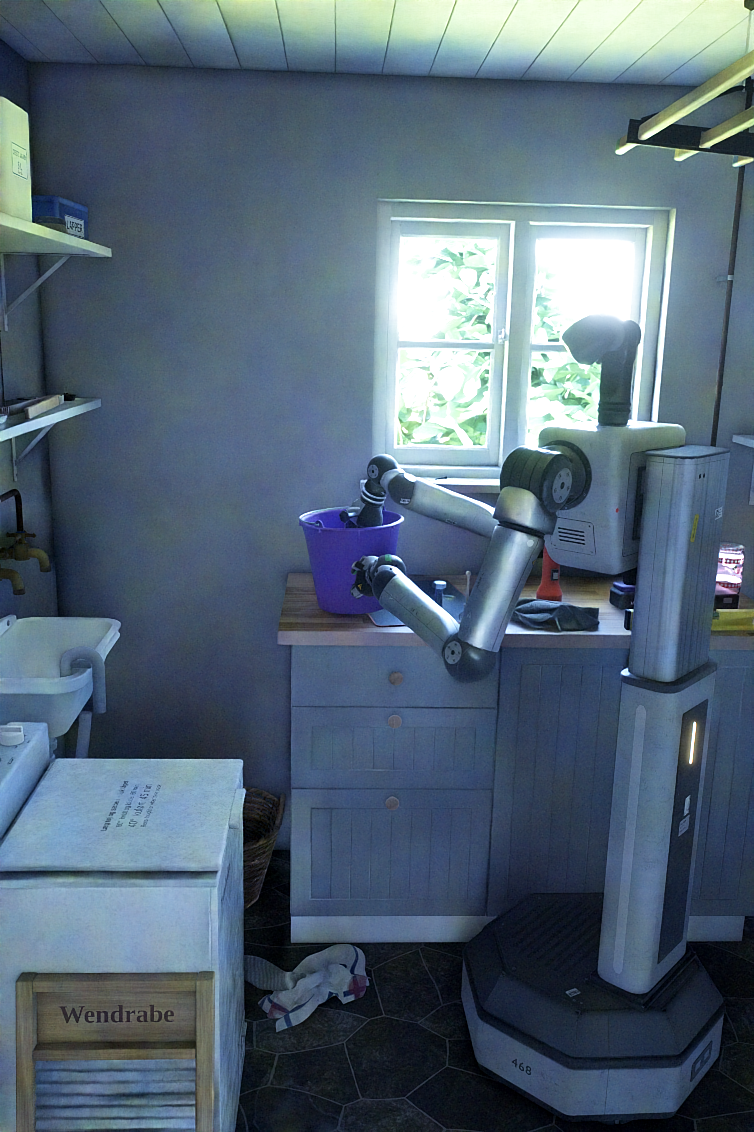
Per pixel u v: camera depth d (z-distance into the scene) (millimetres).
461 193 2648
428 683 2405
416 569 2886
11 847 1637
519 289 2771
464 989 2288
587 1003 2021
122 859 1609
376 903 2540
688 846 2054
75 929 1599
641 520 1871
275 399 2755
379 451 2861
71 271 2653
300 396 2756
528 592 2721
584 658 2407
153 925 1603
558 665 2409
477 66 2466
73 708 2165
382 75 2572
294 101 2578
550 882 2547
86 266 2652
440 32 2188
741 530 2900
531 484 1776
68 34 2279
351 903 2537
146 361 2716
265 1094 2105
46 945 1603
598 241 2805
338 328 2717
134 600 2872
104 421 2749
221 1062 1693
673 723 1892
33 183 2588
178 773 1919
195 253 2655
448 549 2876
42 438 2698
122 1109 1619
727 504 2880
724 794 2509
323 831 2486
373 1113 2061
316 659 2379
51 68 2535
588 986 2073
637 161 2648
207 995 1595
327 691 2399
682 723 1916
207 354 2718
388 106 2590
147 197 2617
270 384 2744
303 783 2453
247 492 2812
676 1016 2024
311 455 2795
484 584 1819
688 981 2101
